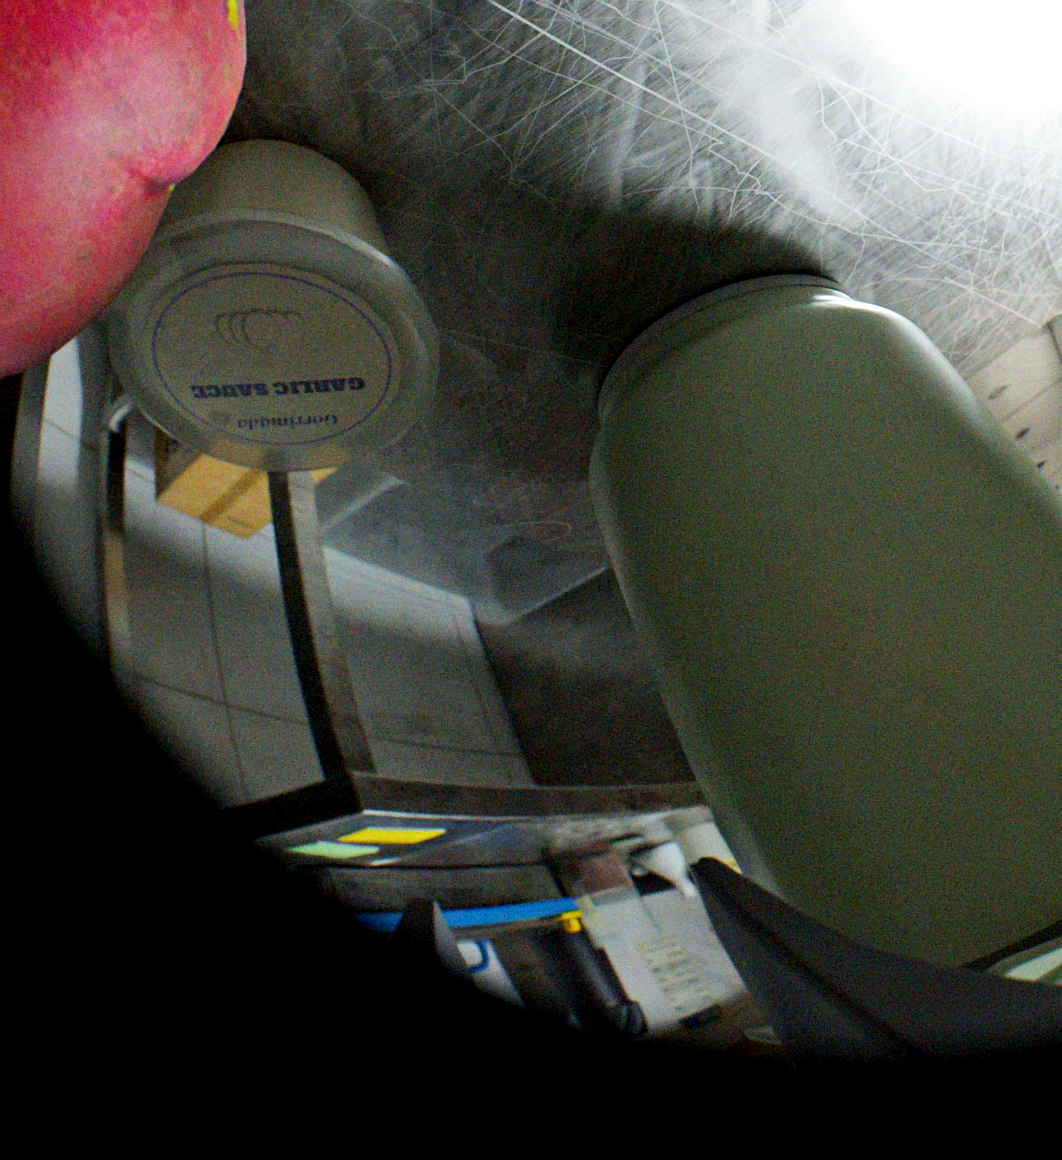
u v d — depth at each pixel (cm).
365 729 92.6
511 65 14.9
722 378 18.1
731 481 16.2
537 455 21.9
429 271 16.5
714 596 14.7
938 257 25.4
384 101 13.9
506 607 144.9
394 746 95.3
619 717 124.7
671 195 18.8
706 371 18.3
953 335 28.7
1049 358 256.5
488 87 14.9
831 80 19.1
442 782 48.1
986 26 20.5
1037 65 22.4
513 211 16.8
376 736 93.6
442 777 99.0
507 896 63.7
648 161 17.9
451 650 130.4
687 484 16.5
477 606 146.4
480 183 16.0
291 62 12.4
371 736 92.5
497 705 129.2
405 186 15.1
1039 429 292.1
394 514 118.3
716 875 5.6
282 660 87.7
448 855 55.8
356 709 49.0
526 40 14.8
